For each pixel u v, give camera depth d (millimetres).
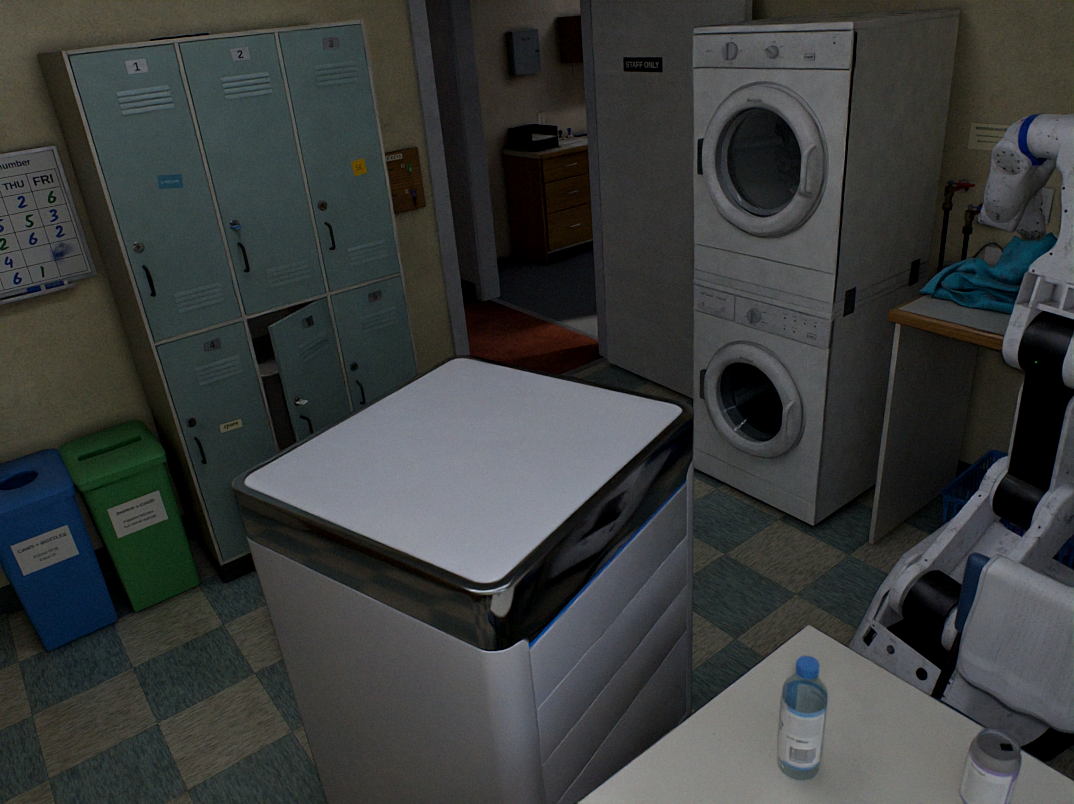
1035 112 2515
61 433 2860
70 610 2707
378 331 3015
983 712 1910
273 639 2686
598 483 1535
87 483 2595
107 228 2465
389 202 2882
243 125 2495
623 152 3823
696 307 3074
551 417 1793
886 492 2813
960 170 2762
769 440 2969
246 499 1609
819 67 2346
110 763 2268
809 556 2847
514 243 6464
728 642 2507
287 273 2725
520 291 5719
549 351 4702
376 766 1776
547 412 1817
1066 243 1731
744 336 2936
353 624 1561
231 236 2578
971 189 2754
